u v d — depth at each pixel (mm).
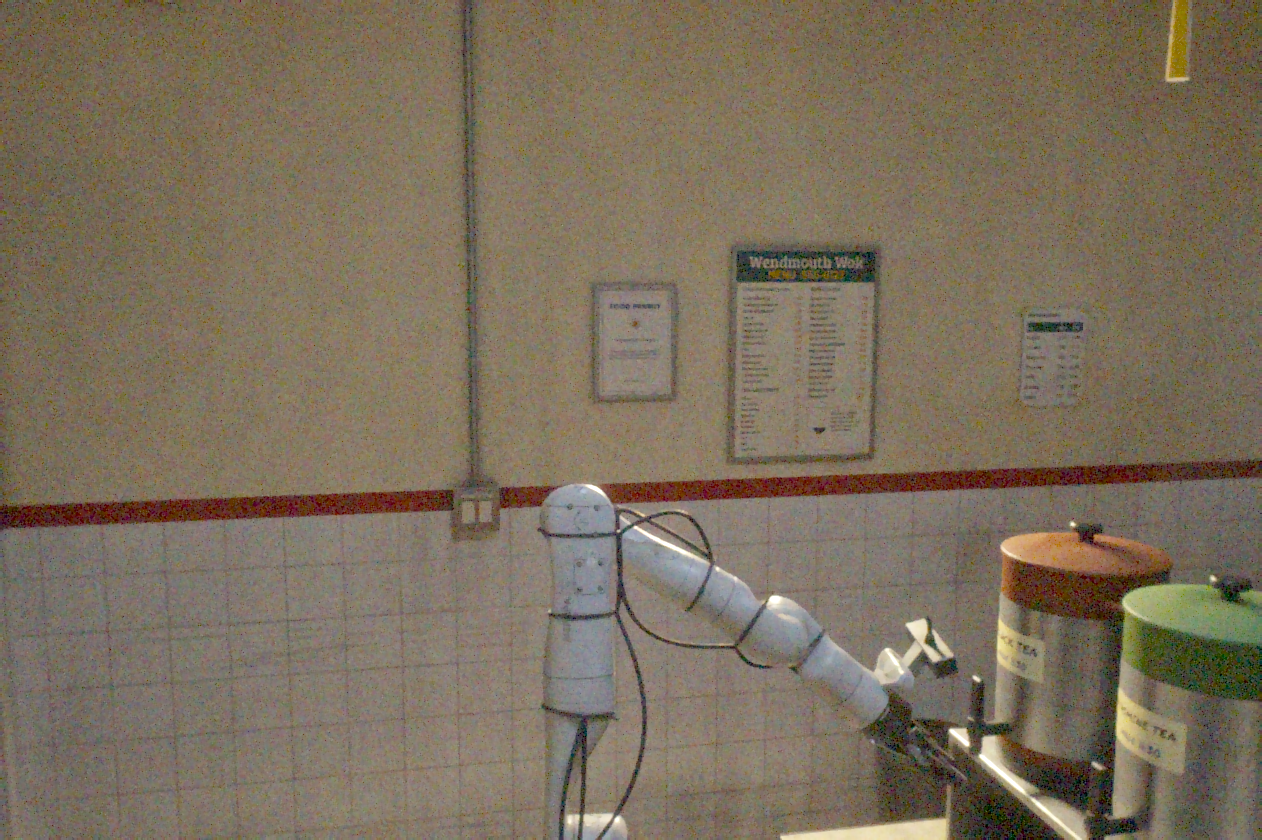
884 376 3335
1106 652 1526
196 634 3034
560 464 3174
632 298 3141
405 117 2971
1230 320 3543
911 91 3239
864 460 3356
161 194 2877
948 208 3308
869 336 3296
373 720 3161
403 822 3216
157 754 3054
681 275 3174
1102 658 1528
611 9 3042
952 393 3385
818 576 3375
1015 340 3405
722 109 3137
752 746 3402
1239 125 3462
